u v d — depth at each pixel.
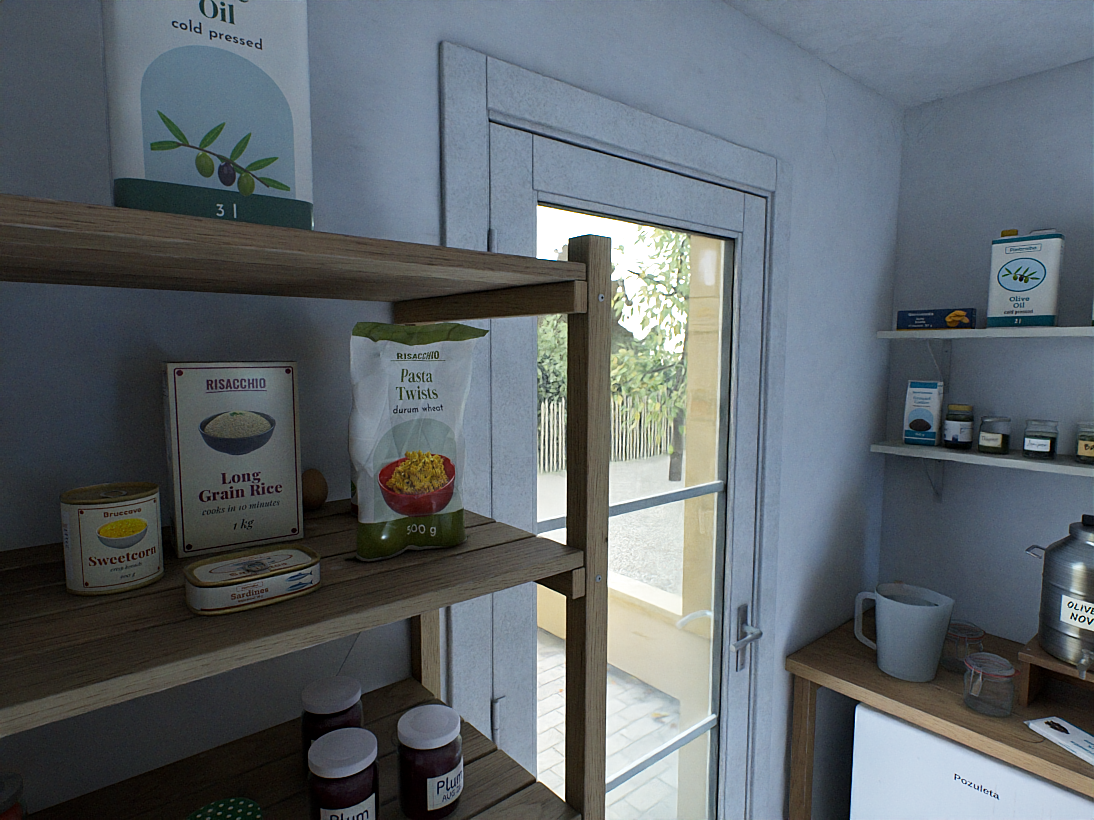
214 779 0.762
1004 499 1.861
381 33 0.906
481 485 1.057
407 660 1.011
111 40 0.462
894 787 1.565
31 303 0.683
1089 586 1.400
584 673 0.691
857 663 1.723
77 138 0.697
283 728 0.865
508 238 1.074
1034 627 1.824
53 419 0.702
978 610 1.929
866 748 1.612
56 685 0.403
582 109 1.136
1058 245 1.616
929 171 1.959
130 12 0.462
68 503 0.544
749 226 1.518
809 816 1.800
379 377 0.626
